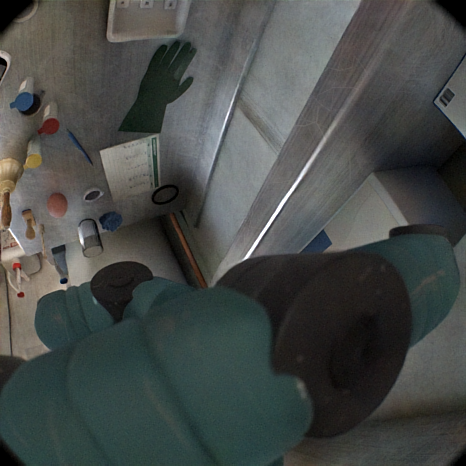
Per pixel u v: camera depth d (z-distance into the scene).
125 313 0.051
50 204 0.573
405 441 0.280
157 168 0.733
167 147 0.687
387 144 0.130
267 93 0.464
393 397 0.377
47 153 0.496
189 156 0.759
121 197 0.759
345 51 0.078
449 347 0.273
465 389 0.245
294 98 0.413
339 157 0.119
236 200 0.681
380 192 0.153
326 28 0.300
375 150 0.130
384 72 0.075
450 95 0.094
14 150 0.430
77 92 0.419
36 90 0.358
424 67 0.078
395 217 0.148
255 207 0.162
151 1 0.321
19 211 0.574
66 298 0.050
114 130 0.553
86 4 0.271
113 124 0.538
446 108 0.099
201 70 0.521
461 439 0.186
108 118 0.516
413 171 0.181
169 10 0.356
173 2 0.340
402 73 0.078
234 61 0.490
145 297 0.052
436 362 0.294
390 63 0.071
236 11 0.412
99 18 0.309
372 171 0.154
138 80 0.472
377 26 0.062
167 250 1.111
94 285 0.054
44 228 0.685
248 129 0.551
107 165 0.628
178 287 0.055
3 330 1.329
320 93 0.096
